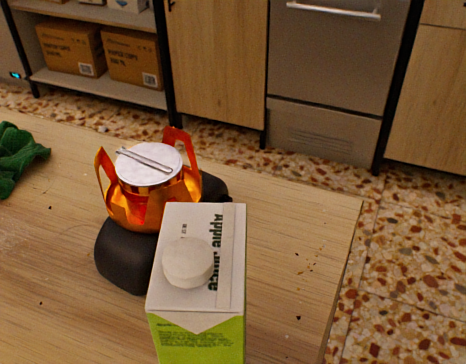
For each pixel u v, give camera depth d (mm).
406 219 1777
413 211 1807
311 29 1631
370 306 1502
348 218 578
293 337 462
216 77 1925
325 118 1853
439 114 1649
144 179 471
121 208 467
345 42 1613
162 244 311
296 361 444
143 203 483
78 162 671
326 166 2015
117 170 483
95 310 490
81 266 533
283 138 2065
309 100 1821
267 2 1635
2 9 2151
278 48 1728
